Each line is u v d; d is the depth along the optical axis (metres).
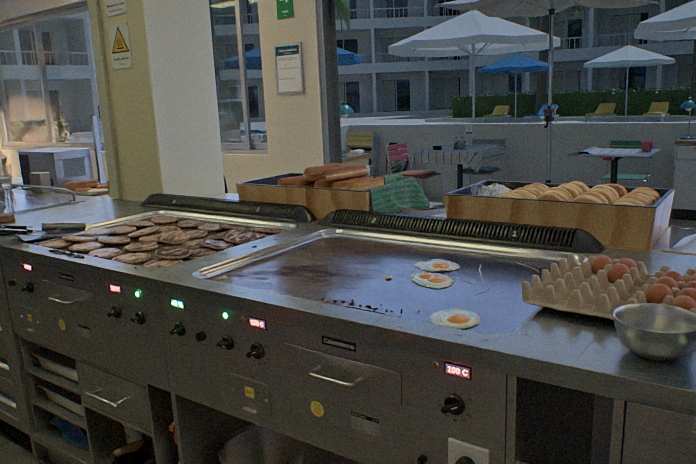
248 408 1.498
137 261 1.838
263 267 1.742
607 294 1.198
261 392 1.461
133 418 1.860
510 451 1.102
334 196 2.232
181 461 1.729
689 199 5.950
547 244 1.779
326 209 2.273
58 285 1.926
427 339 1.131
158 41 2.740
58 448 2.178
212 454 1.817
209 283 1.523
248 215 2.364
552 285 1.329
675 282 1.195
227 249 1.868
